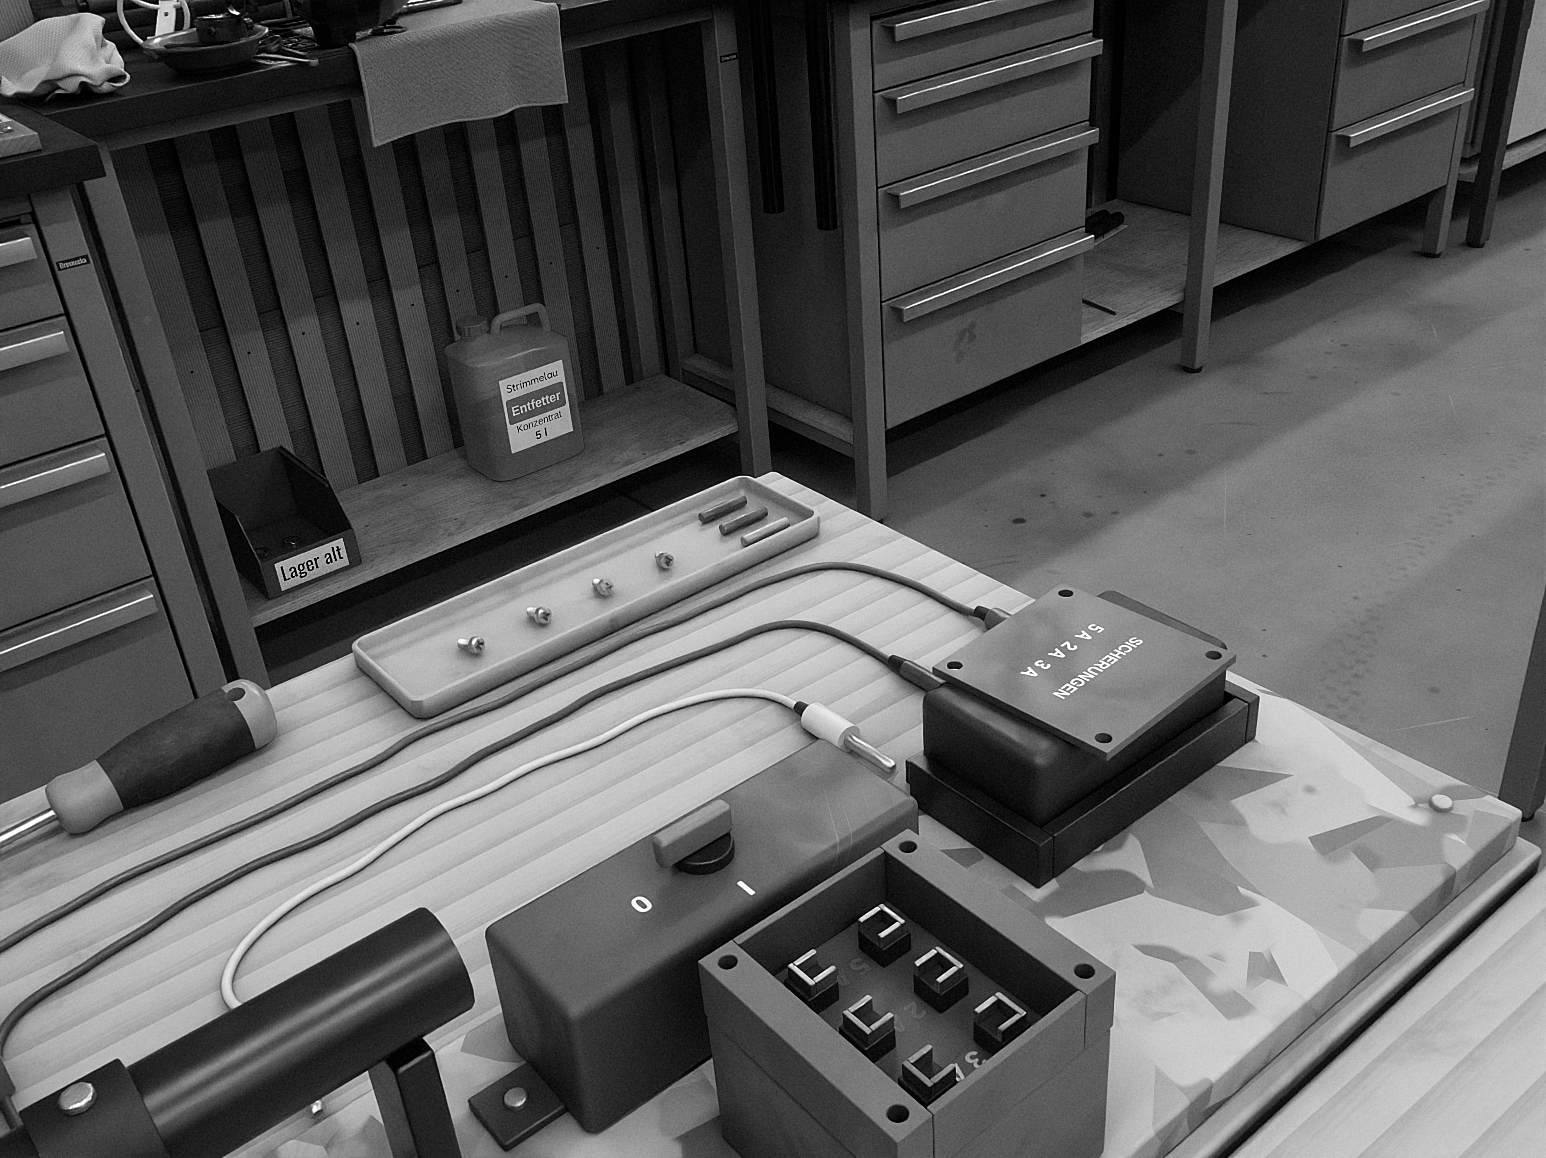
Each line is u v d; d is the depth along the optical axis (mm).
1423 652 2177
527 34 2016
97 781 661
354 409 2589
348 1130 493
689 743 690
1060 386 3072
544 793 666
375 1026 392
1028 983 439
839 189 2399
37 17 2024
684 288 2849
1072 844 569
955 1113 394
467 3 2097
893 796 532
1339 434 2794
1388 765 614
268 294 2423
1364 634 2227
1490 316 3218
